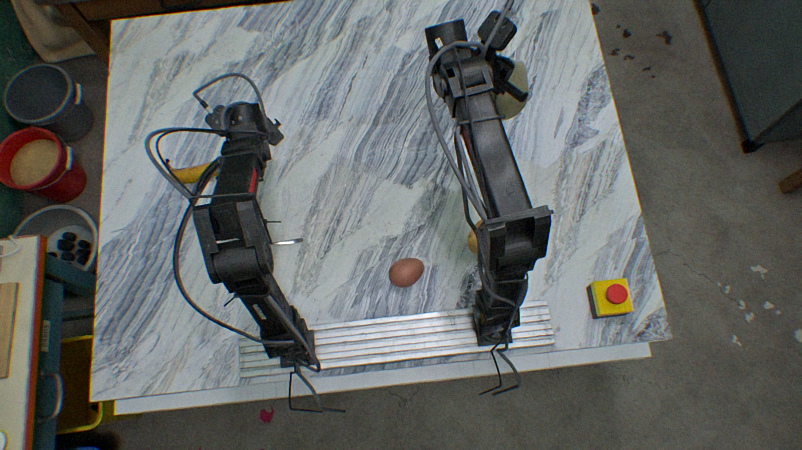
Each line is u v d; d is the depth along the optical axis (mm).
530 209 754
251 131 1031
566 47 1396
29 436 1160
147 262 1262
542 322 1171
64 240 2059
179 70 1410
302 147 1336
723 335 1910
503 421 1849
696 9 2301
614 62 2238
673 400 1852
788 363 1876
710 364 1883
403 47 1410
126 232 1285
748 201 2049
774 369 1872
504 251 786
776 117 1868
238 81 1395
